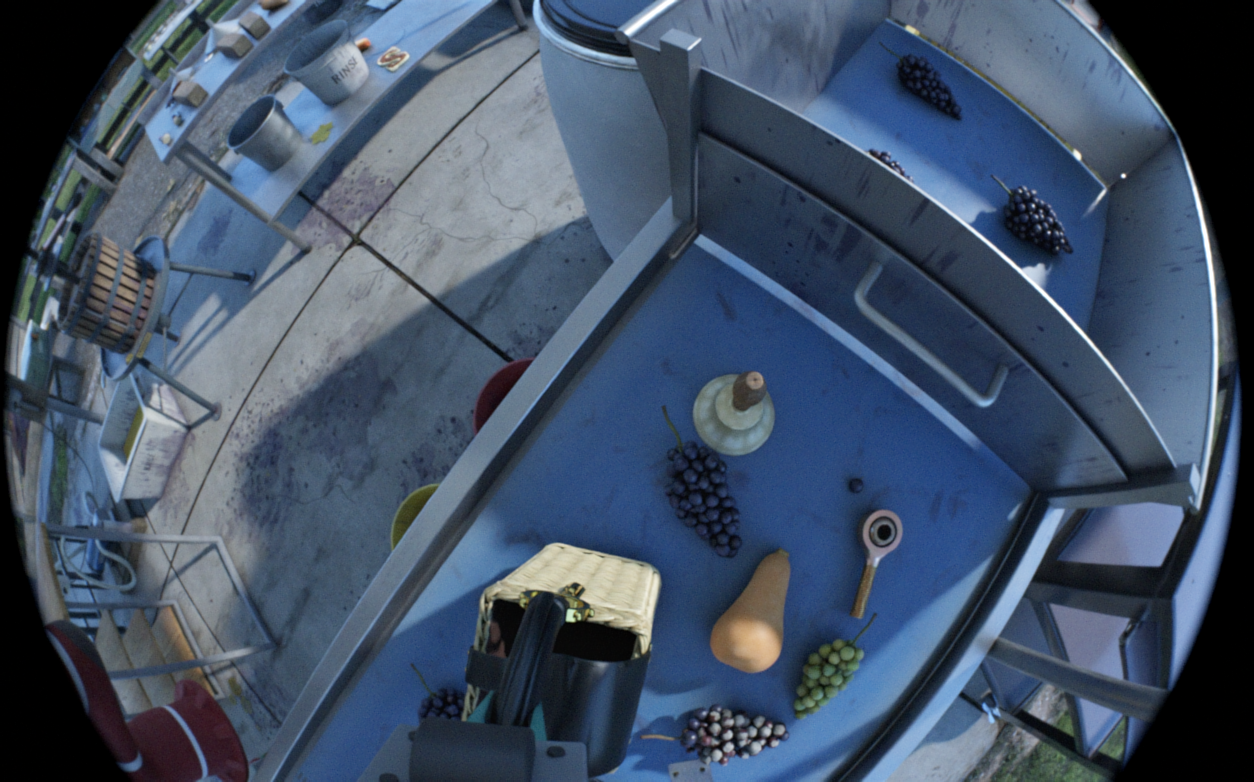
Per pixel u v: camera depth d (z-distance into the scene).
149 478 1.528
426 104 1.801
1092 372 0.264
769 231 0.450
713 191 0.453
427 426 1.534
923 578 0.464
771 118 0.322
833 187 0.344
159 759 0.322
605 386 0.541
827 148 0.311
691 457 0.469
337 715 0.505
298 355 1.649
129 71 1.594
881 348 0.486
